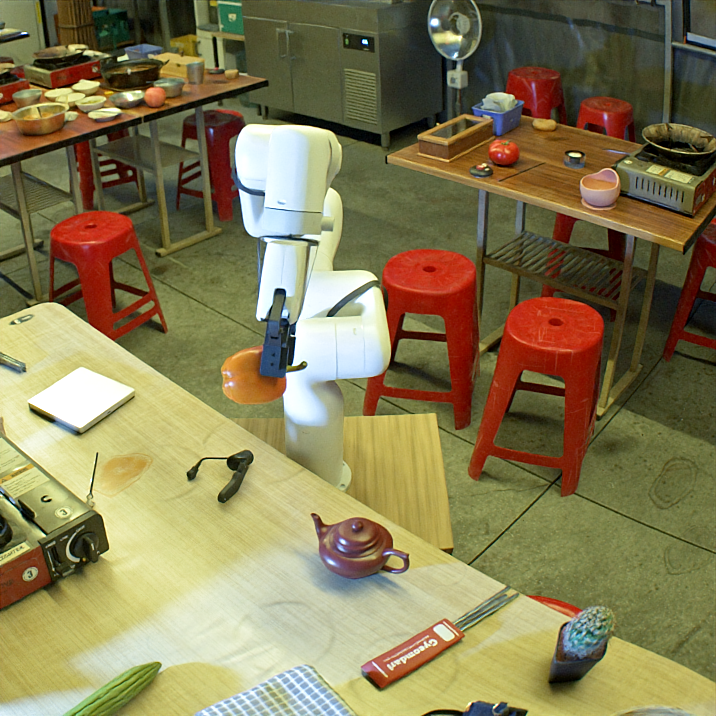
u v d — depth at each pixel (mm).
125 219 3009
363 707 783
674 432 2090
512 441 2265
